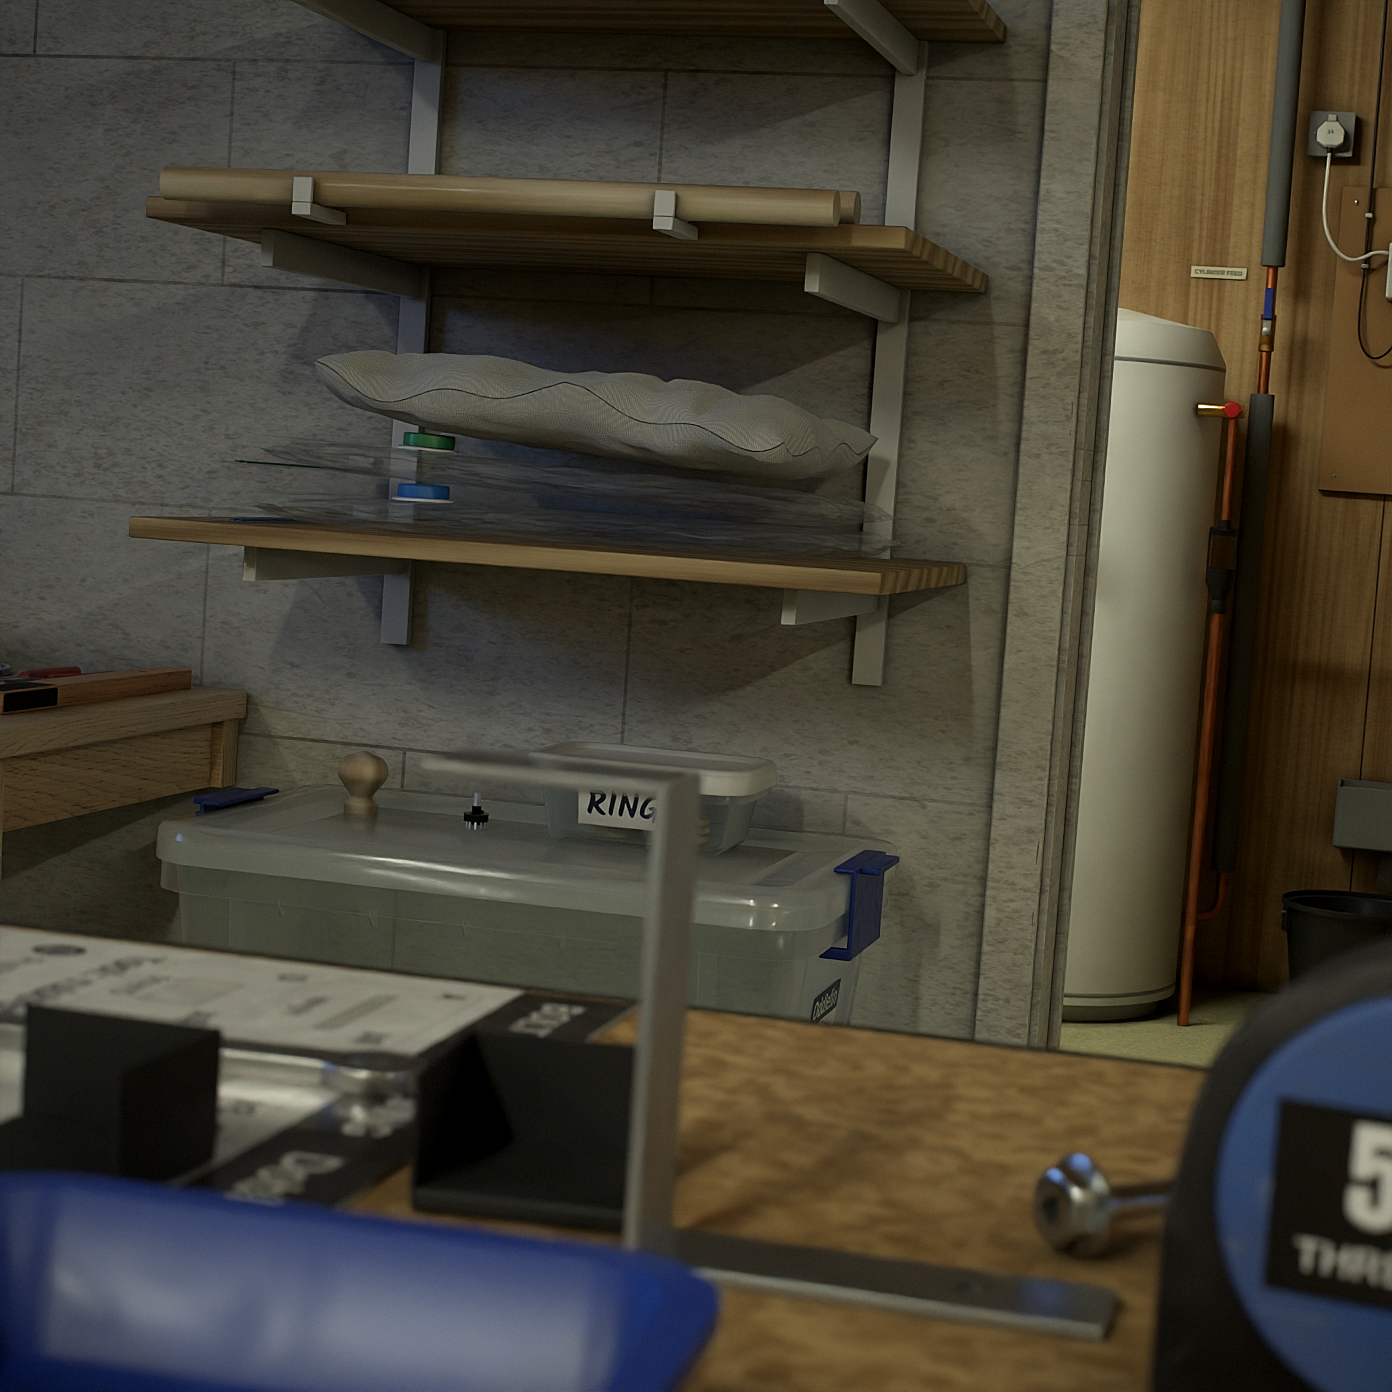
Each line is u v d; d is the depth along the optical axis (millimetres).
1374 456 5202
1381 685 5242
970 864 2491
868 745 2509
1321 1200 315
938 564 2413
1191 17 5256
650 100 2525
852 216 2069
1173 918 5016
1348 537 5241
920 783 2498
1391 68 5162
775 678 2529
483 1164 423
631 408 2180
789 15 2357
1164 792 4931
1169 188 5289
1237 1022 5012
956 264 2277
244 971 580
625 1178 421
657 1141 390
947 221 2458
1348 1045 313
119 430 2691
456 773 386
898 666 2497
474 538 2252
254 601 2664
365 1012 546
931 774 2495
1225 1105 323
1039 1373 352
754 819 2543
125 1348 315
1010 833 2465
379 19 2427
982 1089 518
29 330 2711
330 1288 311
